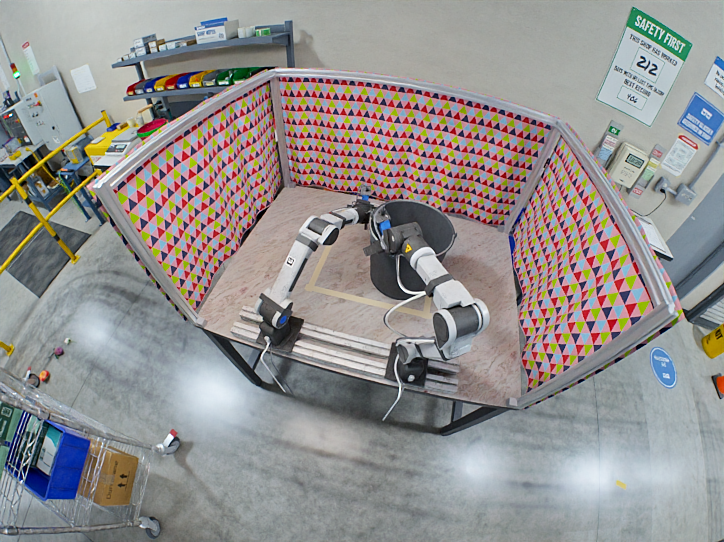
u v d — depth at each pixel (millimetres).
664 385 1603
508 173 1131
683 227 1574
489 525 1146
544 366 800
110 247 2189
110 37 1348
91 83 1706
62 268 1987
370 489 1281
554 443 1416
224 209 1015
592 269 654
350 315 1017
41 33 1186
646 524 976
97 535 855
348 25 1258
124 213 537
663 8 602
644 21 710
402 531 1144
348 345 903
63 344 1544
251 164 1132
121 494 848
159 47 1232
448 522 1170
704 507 903
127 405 1388
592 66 1031
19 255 2046
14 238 2206
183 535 1002
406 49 1307
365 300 1059
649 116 1066
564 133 810
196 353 1672
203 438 1357
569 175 827
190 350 1680
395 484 1301
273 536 1085
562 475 1287
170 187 728
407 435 1471
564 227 844
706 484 1012
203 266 992
